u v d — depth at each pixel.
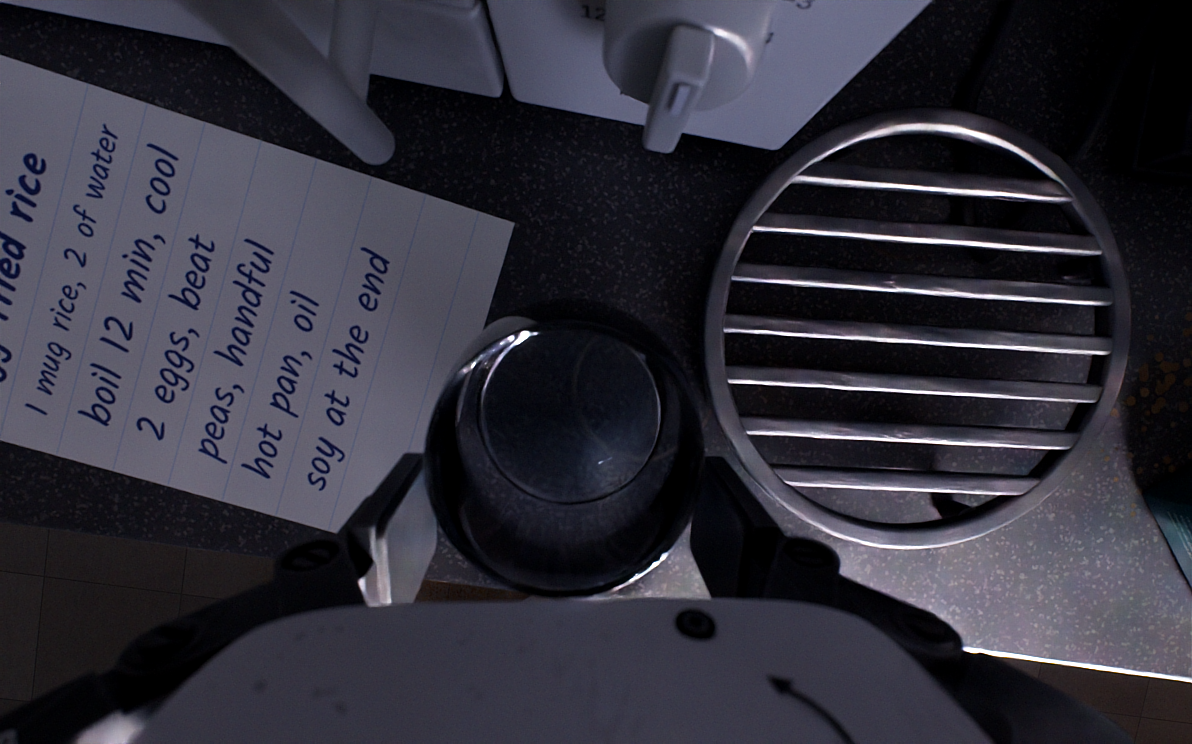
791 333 0.192
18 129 0.189
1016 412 0.217
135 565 1.096
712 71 0.107
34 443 0.197
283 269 0.197
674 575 0.214
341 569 0.087
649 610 0.071
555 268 0.203
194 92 0.192
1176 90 0.188
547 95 0.174
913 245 0.210
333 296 0.199
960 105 0.203
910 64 0.205
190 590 1.106
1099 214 0.194
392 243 0.199
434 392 0.203
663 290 0.206
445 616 0.068
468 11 0.137
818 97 0.148
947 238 0.192
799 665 0.061
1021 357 0.215
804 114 0.159
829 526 0.197
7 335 0.194
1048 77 0.208
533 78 0.164
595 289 0.204
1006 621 0.223
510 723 0.050
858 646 0.066
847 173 0.189
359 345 0.201
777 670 0.060
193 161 0.193
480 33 0.145
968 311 0.213
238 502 0.202
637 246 0.204
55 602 1.093
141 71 0.190
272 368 0.200
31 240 0.192
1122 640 0.227
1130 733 1.246
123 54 0.190
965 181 0.191
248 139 0.193
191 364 0.198
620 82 0.118
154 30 0.173
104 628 1.102
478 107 0.197
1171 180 0.205
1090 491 0.221
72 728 0.065
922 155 0.207
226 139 0.193
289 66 0.095
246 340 0.199
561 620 0.068
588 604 0.072
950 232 0.192
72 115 0.189
